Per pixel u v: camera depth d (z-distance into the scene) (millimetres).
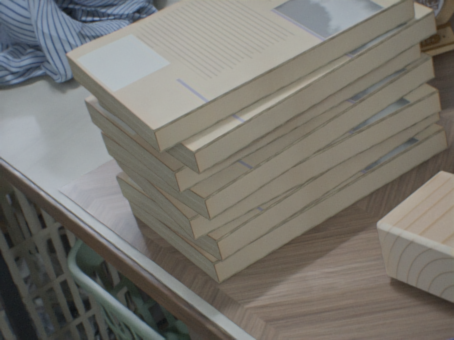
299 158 768
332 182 798
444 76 942
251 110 733
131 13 1209
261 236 776
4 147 1040
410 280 706
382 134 800
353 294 724
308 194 787
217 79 737
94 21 1215
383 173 818
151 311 2016
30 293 1715
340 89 764
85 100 829
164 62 769
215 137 716
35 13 1101
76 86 1117
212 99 718
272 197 773
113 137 812
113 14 1206
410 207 707
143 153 766
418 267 692
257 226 768
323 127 771
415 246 683
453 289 677
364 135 792
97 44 807
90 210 900
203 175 742
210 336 741
